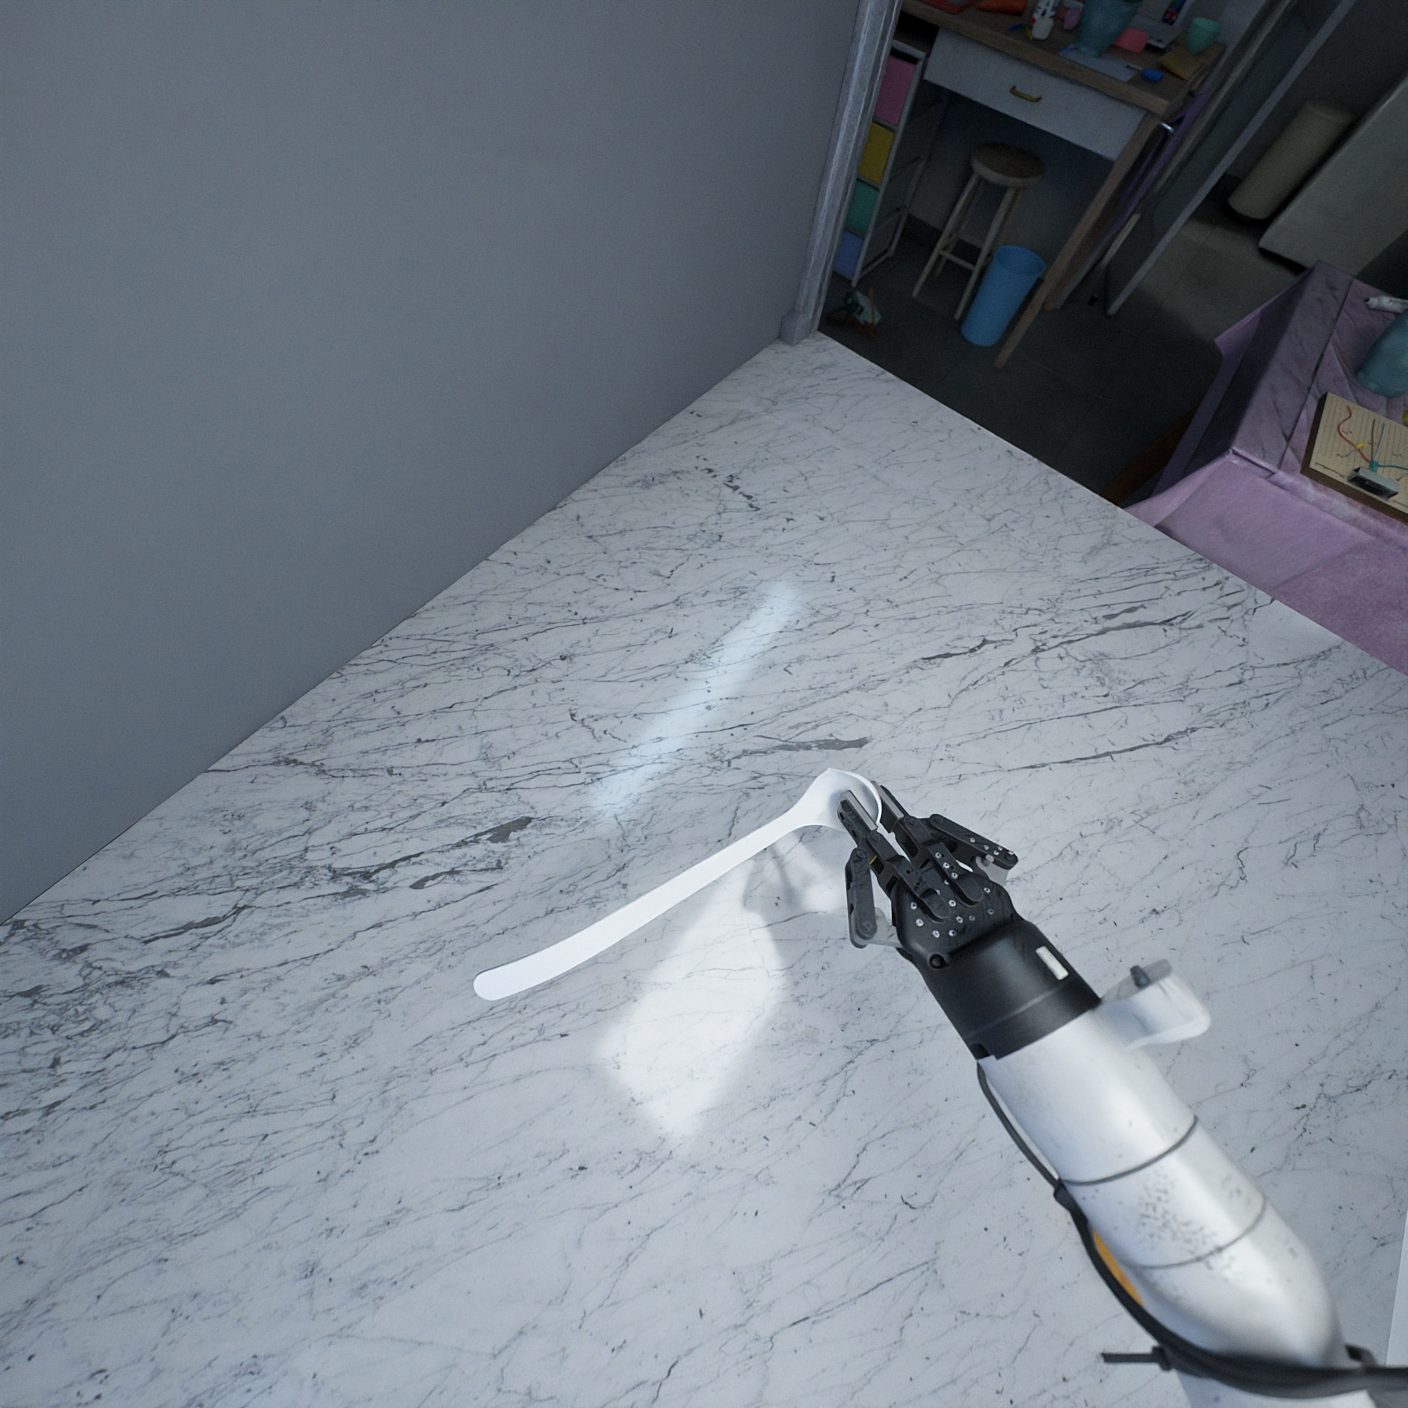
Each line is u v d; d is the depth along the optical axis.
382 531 0.505
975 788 0.579
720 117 0.512
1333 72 2.443
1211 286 2.471
